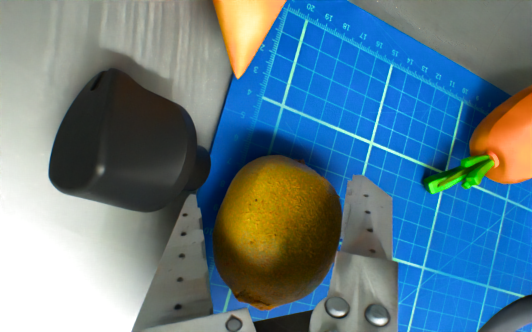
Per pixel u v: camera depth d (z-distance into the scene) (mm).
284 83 202
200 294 133
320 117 211
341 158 216
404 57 231
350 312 117
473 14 258
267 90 199
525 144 220
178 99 186
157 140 145
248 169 169
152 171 142
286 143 203
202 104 191
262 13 161
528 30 280
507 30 271
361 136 221
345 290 123
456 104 247
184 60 187
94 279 174
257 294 161
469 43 257
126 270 179
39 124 165
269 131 200
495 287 263
